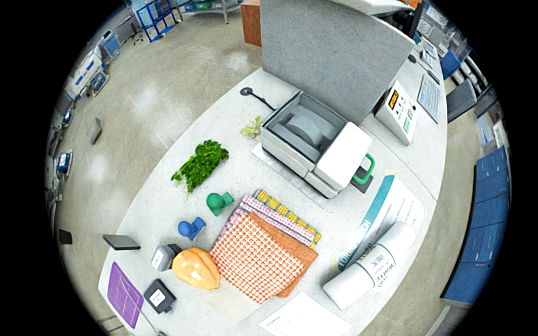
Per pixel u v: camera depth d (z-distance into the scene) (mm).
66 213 938
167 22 2204
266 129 330
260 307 331
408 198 408
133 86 1488
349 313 322
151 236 365
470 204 1138
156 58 1643
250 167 422
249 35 1478
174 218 383
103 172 1157
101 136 1283
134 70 1613
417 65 631
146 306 295
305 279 354
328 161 305
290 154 344
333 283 307
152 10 1968
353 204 403
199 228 363
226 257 344
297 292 344
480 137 1529
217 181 412
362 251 371
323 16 223
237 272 341
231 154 430
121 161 1194
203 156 405
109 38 1459
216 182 411
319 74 388
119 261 328
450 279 868
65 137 1344
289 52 378
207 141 423
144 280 324
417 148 455
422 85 551
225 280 347
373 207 401
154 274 334
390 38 177
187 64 1529
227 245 345
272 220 369
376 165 432
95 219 1009
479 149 1422
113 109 1395
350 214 397
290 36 324
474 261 609
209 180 412
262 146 414
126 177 1154
